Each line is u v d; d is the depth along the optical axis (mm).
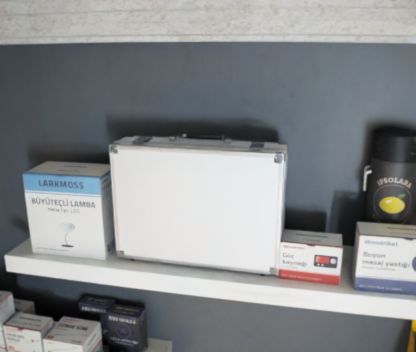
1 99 1228
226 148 944
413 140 915
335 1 931
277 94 1059
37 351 1172
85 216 1032
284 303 946
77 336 1167
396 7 909
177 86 1108
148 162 971
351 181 1078
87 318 1295
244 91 1075
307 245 932
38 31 1123
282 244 949
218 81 1082
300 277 960
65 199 1030
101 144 1198
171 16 1026
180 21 1031
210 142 999
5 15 1107
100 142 1197
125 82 1135
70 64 1154
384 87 1002
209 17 1010
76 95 1174
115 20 1061
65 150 1227
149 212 1004
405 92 994
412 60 973
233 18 1000
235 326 1264
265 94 1066
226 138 982
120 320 1232
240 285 957
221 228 973
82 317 1298
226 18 1004
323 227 1125
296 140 1080
